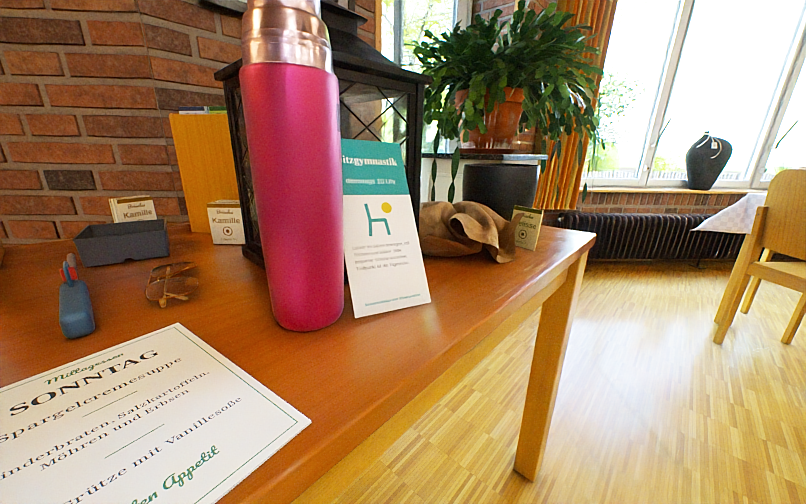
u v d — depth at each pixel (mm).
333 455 206
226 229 586
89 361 265
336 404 227
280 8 230
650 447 1043
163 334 305
